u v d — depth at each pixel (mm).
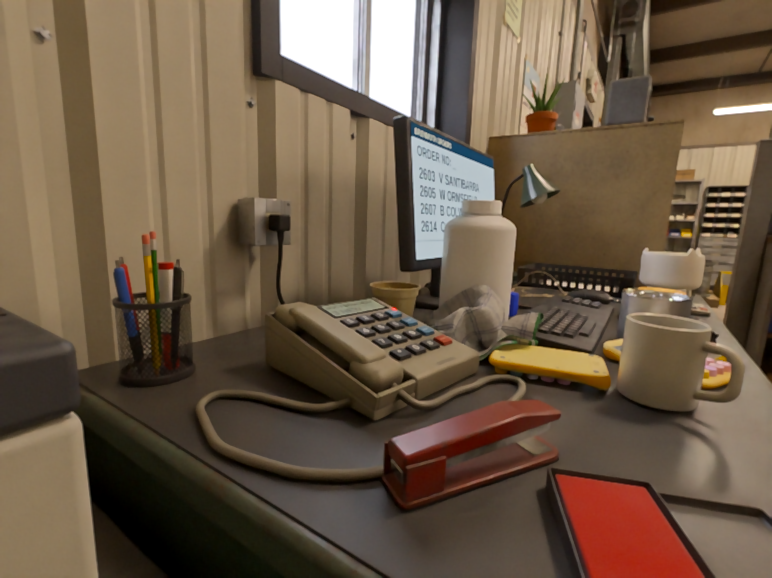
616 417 418
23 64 464
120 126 543
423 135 783
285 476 298
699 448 363
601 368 500
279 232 704
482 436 295
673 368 423
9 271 467
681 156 7121
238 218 709
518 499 286
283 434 361
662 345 425
